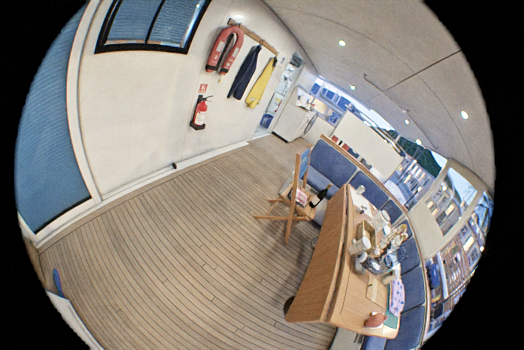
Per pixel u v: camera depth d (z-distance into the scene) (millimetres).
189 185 1531
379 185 1648
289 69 3931
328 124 4157
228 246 1208
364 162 3251
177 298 701
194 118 1405
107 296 397
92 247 571
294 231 1633
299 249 1457
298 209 1284
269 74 1801
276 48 1611
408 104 1144
